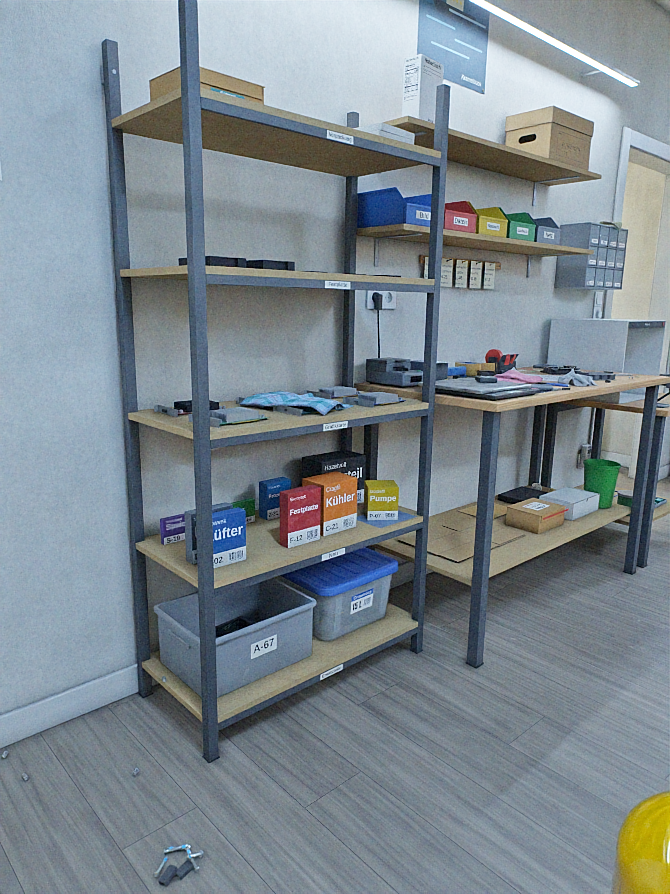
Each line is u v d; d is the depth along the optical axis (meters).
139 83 1.691
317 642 2.065
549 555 3.146
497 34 2.607
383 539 2.010
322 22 2.038
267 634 1.846
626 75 3.065
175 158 1.791
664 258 4.258
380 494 2.063
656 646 2.313
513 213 2.664
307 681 1.889
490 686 2.051
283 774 1.653
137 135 1.686
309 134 1.561
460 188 2.618
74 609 1.820
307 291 2.182
